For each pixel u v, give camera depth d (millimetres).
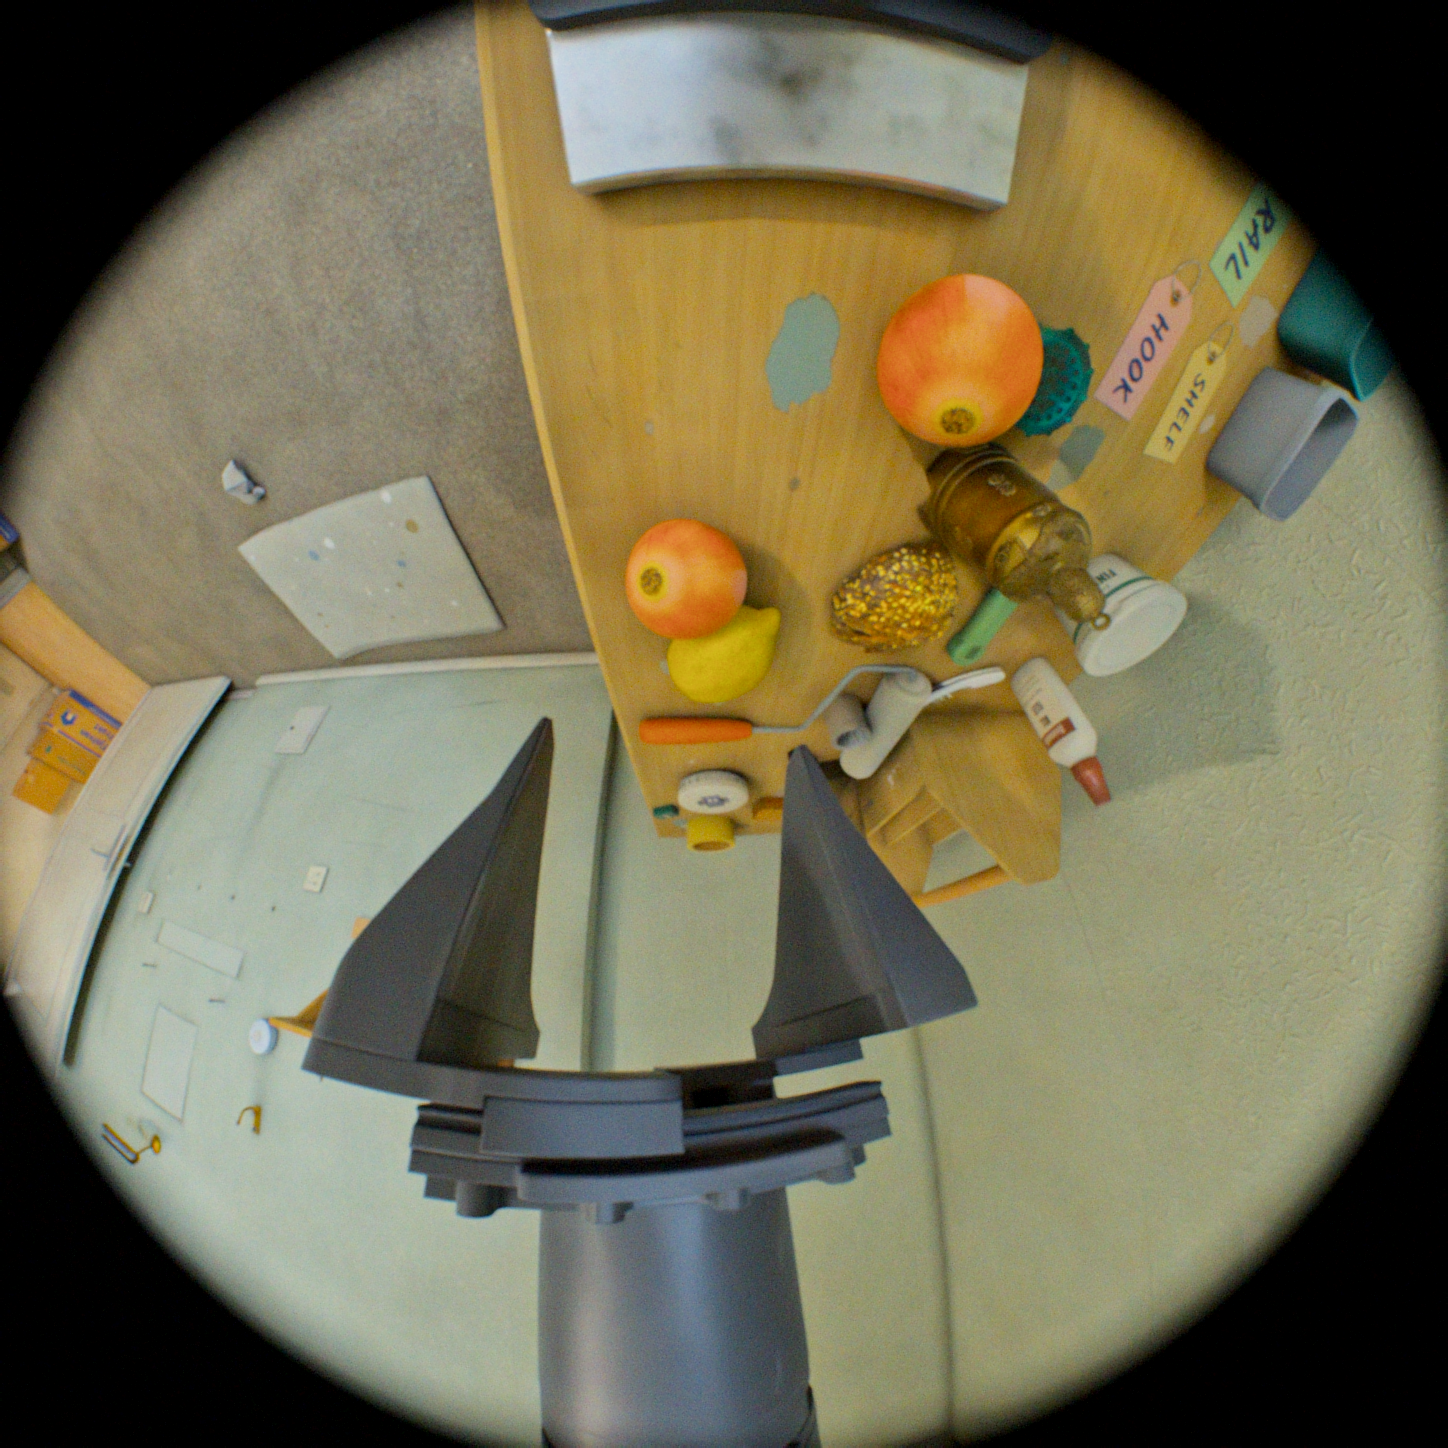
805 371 160
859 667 335
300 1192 325
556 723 1184
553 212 90
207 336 299
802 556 262
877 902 74
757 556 261
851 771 478
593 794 1046
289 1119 423
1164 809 305
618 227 100
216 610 902
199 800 857
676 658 277
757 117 58
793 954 98
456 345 534
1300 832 156
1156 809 315
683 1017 801
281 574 836
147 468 432
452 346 534
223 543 716
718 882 1013
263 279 279
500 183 75
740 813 710
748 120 59
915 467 204
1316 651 144
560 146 67
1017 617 313
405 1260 308
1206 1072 179
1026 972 486
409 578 992
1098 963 361
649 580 194
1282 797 176
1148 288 87
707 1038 774
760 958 896
